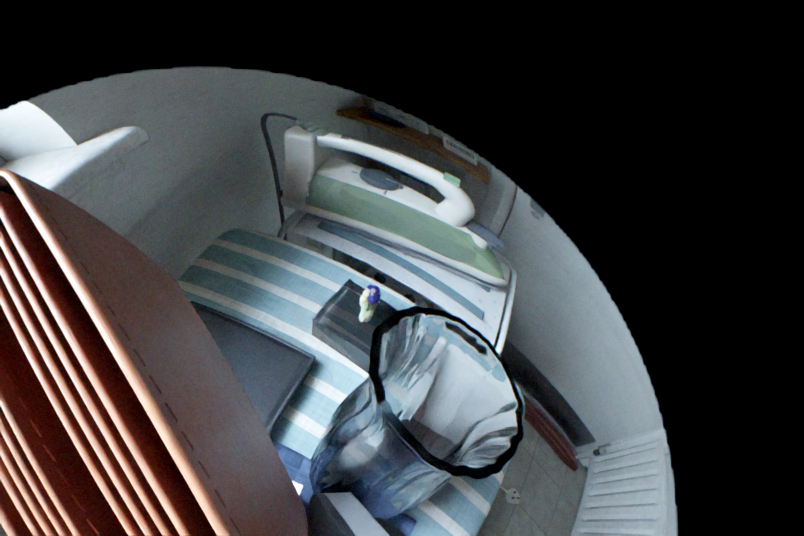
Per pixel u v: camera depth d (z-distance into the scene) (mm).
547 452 973
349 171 231
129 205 254
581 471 921
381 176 213
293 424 321
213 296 333
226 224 391
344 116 230
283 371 304
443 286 290
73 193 167
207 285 334
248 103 169
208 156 250
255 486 64
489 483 283
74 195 185
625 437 515
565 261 247
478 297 283
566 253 205
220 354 113
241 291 327
